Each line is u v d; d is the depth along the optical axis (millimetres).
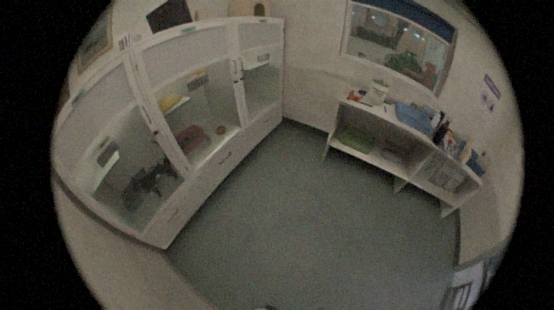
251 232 1241
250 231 1247
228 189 1522
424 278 746
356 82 1362
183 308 425
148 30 461
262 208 1406
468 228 732
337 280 951
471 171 674
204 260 1007
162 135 699
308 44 1305
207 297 769
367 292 830
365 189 1567
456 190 1062
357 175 1697
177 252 996
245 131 1511
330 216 1366
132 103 431
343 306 771
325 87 1599
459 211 1091
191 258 992
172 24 457
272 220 1331
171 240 975
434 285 616
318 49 1301
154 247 872
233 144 1420
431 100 955
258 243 1178
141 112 507
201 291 796
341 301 808
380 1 592
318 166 1772
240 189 1532
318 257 1105
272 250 1143
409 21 580
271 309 752
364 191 1550
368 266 1006
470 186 779
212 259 1028
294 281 962
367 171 1740
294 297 862
